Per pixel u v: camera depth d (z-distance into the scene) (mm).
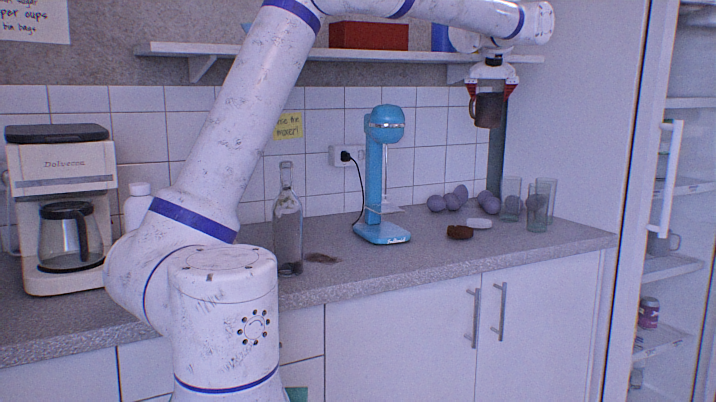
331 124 1806
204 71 1466
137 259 910
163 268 856
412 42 1896
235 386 793
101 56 1464
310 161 1798
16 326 1026
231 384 790
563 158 1877
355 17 1779
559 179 1901
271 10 1014
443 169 2058
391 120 1481
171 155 1590
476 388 1575
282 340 1248
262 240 1568
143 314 877
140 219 1193
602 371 1833
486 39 1420
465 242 1570
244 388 799
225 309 763
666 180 1606
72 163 1133
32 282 1149
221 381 786
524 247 1530
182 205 923
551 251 1548
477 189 2156
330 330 1303
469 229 1597
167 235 913
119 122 1509
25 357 970
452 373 1519
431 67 1952
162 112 1555
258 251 860
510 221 1793
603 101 1721
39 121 1422
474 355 1545
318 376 1314
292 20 1011
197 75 1500
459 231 1580
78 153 1135
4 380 998
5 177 1342
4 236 1438
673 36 1560
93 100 1469
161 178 1590
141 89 1518
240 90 982
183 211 921
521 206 1879
